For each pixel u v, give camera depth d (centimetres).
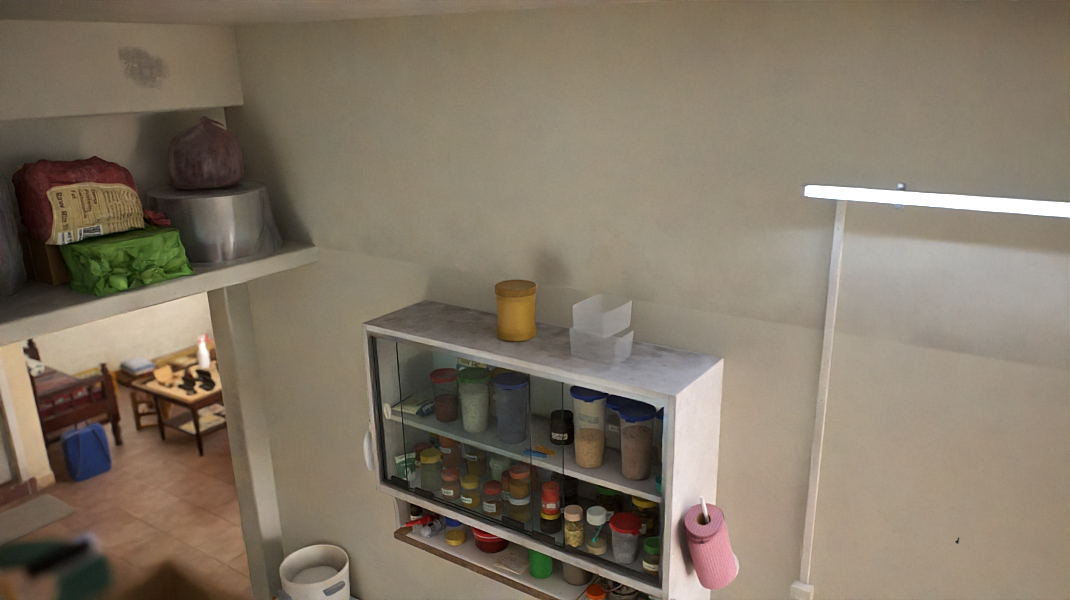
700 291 220.3
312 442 341.6
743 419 223.3
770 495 224.9
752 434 223.0
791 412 214.7
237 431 352.1
